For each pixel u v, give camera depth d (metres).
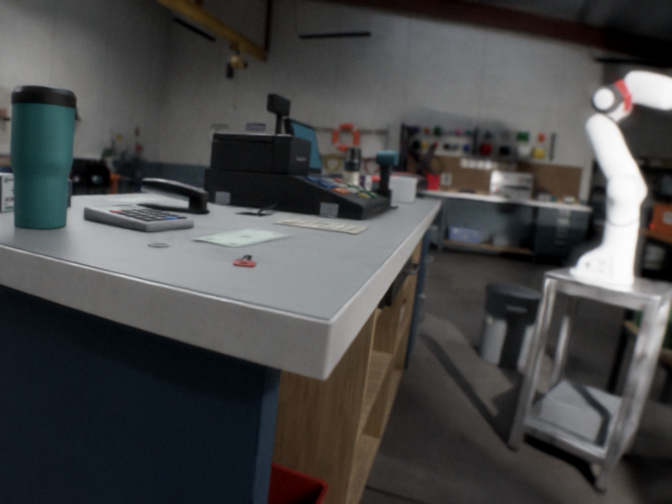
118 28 7.830
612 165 1.426
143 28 8.439
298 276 0.397
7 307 0.470
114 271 0.364
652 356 1.439
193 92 8.997
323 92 7.802
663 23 5.004
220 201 1.089
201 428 0.363
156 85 9.061
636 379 1.232
